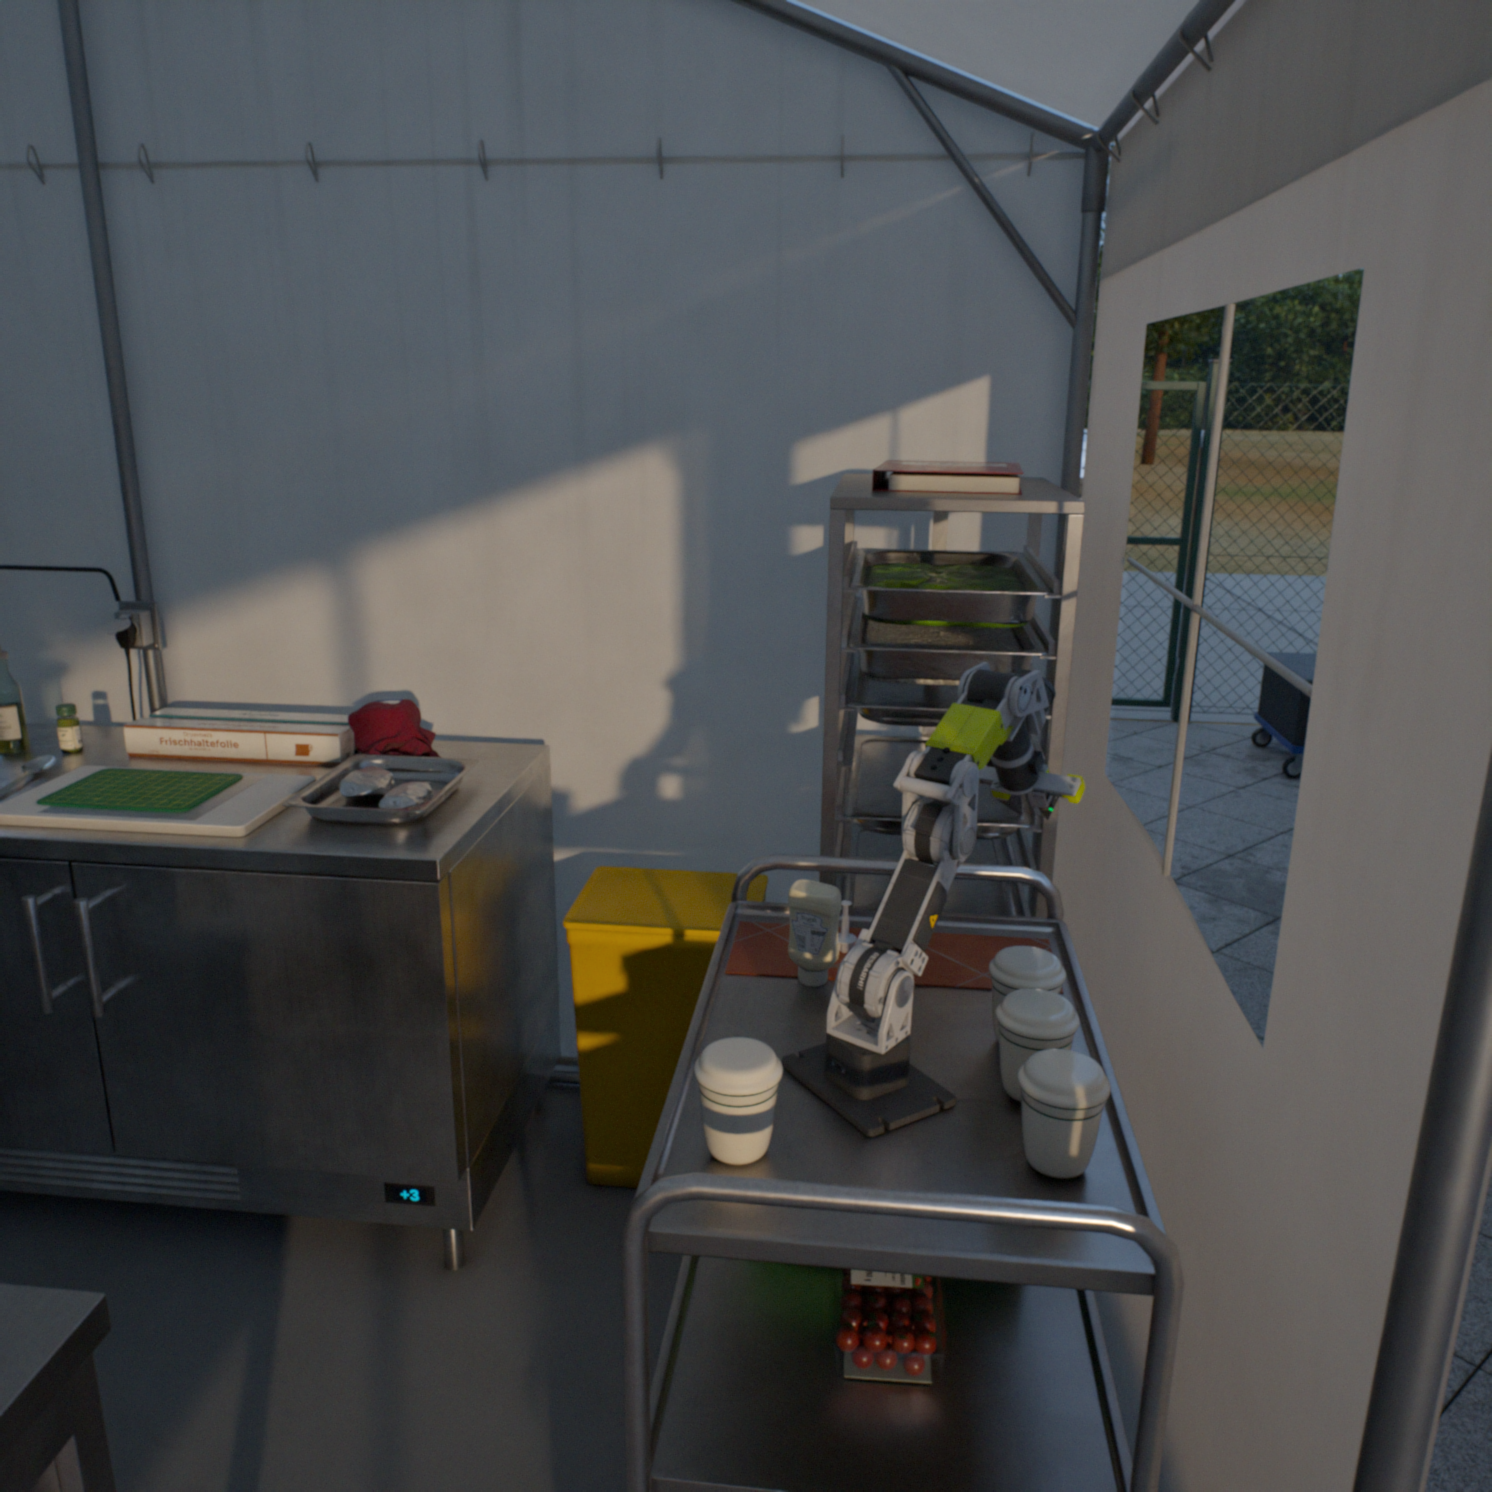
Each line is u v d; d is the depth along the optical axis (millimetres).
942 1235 1201
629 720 2799
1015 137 2363
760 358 2535
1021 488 2168
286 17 2454
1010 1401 1384
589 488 2658
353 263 2576
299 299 2610
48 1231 2500
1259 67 1389
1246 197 1441
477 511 2699
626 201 2476
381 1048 2185
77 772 2442
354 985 2155
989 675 1531
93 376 2701
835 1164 1310
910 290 2460
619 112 2432
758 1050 1304
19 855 2160
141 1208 2572
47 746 2684
